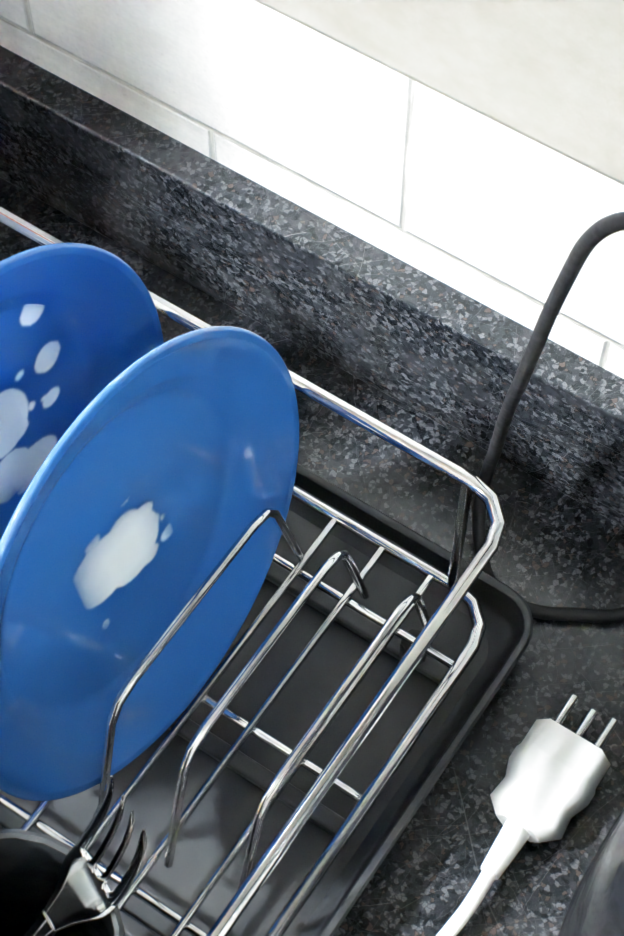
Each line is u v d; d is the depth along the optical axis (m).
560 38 0.143
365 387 0.857
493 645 0.785
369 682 0.778
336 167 0.771
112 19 0.787
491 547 0.682
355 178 0.769
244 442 0.716
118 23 0.786
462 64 0.152
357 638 0.788
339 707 0.747
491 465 0.785
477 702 0.761
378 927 0.729
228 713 0.748
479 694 0.770
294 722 0.768
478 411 0.816
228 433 0.708
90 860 0.582
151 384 0.636
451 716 0.769
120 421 0.642
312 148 0.771
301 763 0.735
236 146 0.805
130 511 0.673
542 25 0.143
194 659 0.743
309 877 0.710
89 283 0.692
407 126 0.721
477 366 0.788
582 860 0.742
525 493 0.829
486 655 0.784
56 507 0.630
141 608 0.710
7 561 0.596
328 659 0.783
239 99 0.776
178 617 0.684
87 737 0.700
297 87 0.745
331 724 0.768
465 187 0.729
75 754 0.694
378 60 0.159
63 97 0.842
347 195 0.782
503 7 0.144
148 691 0.728
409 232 0.776
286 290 0.836
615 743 0.768
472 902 0.722
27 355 0.694
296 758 0.656
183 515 0.708
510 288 0.763
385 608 0.795
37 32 0.831
